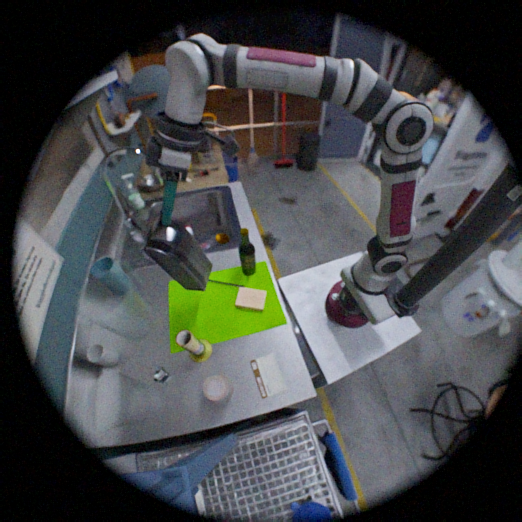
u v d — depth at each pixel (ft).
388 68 26.553
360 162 10.299
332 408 3.921
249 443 1.775
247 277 2.375
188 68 0.622
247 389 1.690
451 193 5.344
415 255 6.500
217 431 3.611
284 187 8.521
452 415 3.692
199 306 2.138
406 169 0.916
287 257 6.272
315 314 2.260
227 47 0.614
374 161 10.211
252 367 1.796
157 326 1.989
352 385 4.193
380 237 1.355
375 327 2.177
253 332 1.995
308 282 2.507
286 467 1.654
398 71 6.728
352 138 9.244
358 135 9.162
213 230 3.884
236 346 1.912
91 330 1.758
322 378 2.045
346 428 3.686
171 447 1.704
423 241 6.921
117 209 2.784
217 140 0.959
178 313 2.080
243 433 1.823
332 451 1.879
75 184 1.926
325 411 3.887
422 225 6.241
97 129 2.327
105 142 2.542
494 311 3.829
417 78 7.104
